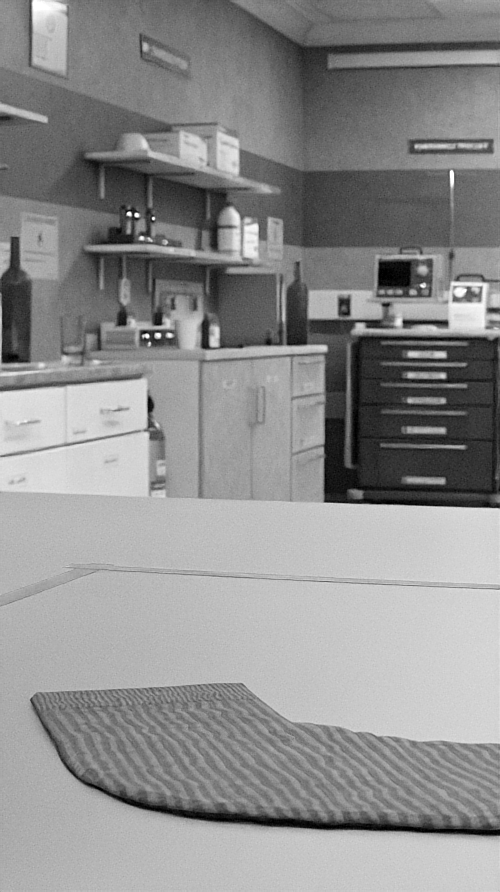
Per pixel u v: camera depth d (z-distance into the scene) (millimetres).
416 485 7618
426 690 604
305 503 1248
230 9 7123
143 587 846
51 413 3994
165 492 5151
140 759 489
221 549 991
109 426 4373
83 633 717
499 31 8022
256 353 6026
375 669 643
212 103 6910
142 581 866
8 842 418
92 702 563
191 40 6615
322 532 1073
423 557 956
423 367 7570
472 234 8162
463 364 7473
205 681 621
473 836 424
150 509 1205
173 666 649
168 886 386
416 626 736
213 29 6895
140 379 4613
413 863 403
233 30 7175
